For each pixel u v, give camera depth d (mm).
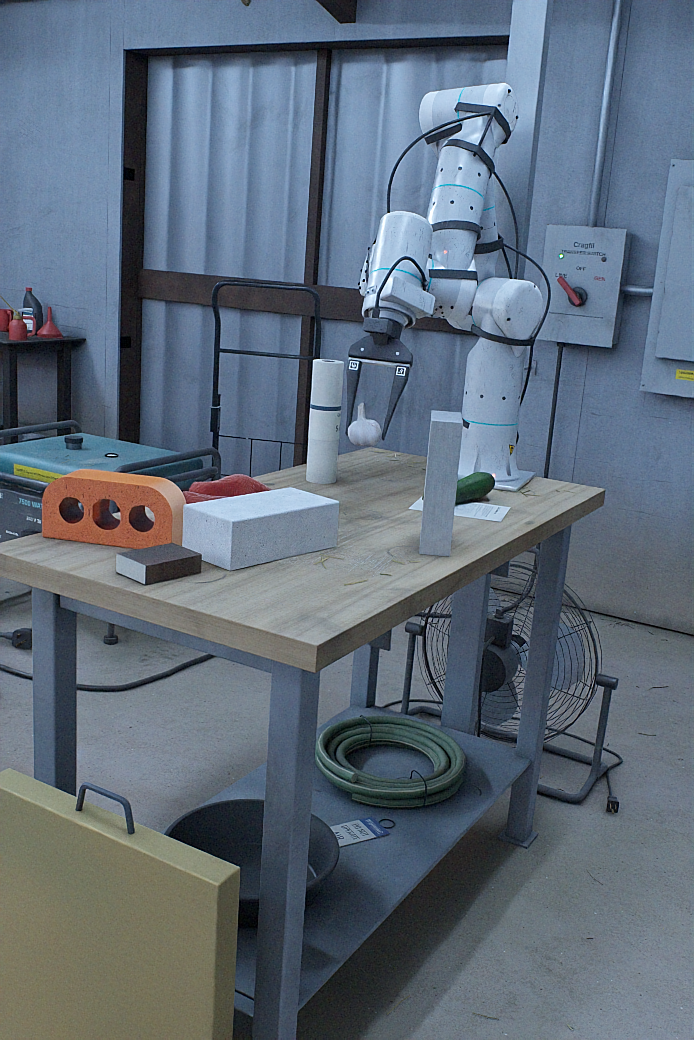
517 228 2278
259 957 1496
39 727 1645
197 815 1922
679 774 2845
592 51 3707
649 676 3518
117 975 1471
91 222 5032
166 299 5057
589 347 3916
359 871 1918
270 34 4349
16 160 5205
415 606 1511
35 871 1520
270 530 1575
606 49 3682
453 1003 1908
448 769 2280
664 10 3560
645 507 3922
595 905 2233
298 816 1426
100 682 3158
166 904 1391
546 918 2177
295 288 3773
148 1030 1460
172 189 4966
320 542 1665
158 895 1396
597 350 3903
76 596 1475
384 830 2057
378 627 1417
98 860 1444
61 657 1611
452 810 2154
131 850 1406
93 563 1523
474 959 2033
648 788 2756
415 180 4334
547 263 3821
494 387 2195
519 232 2285
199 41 4532
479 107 1992
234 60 4661
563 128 3811
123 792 2548
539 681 2348
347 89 4409
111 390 5167
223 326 4965
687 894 2295
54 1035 1574
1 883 1568
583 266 3756
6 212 5306
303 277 4691
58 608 1585
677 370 3666
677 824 2586
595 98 3733
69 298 5196
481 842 2446
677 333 3593
